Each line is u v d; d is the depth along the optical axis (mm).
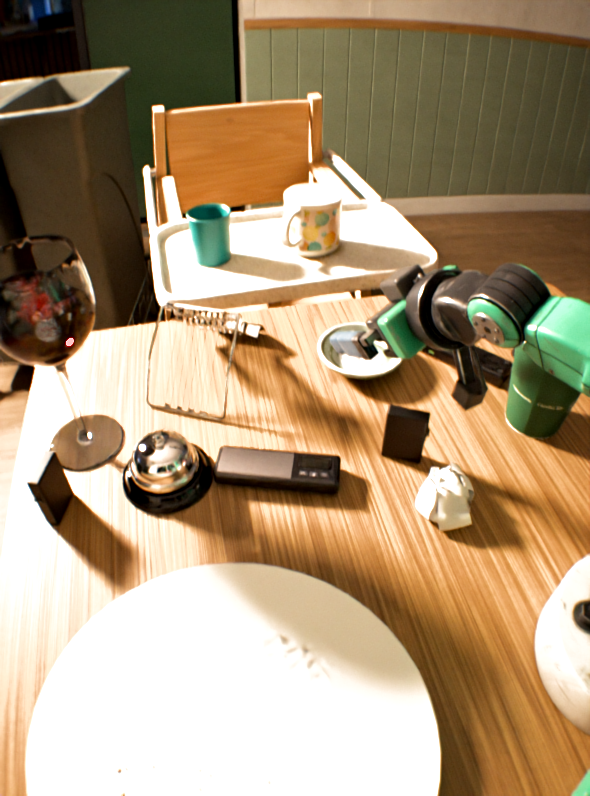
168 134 1063
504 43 2205
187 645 371
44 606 393
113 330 667
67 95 1492
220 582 401
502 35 2177
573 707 320
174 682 349
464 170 2608
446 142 2490
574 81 2382
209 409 564
